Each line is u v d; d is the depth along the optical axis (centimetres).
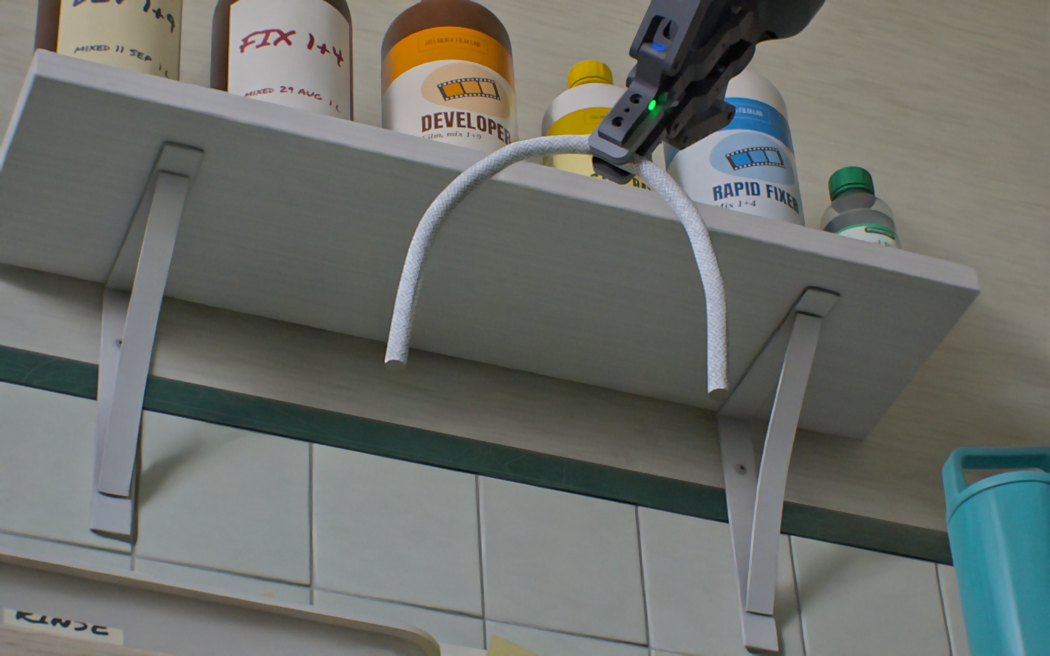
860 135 211.2
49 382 166.4
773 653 174.6
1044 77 224.9
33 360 167.0
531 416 180.4
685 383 183.1
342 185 166.5
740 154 183.1
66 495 161.8
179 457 166.7
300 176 165.7
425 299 175.1
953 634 181.5
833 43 217.0
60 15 169.5
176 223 164.7
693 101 138.9
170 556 161.9
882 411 186.5
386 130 165.8
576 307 176.4
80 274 171.6
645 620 172.5
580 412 182.2
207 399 170.2
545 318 177.1
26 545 158.5
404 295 130.5
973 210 210.7
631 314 177.3
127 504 162.4
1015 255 209.2
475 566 170.0
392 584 166.7
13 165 163.7
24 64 183.0
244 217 168.3
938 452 192.6
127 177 165.0
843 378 183.5
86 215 167.4
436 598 167.3
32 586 112.3
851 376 183.4
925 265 176.7
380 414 175.6
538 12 205.9
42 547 158.8
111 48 166.8
